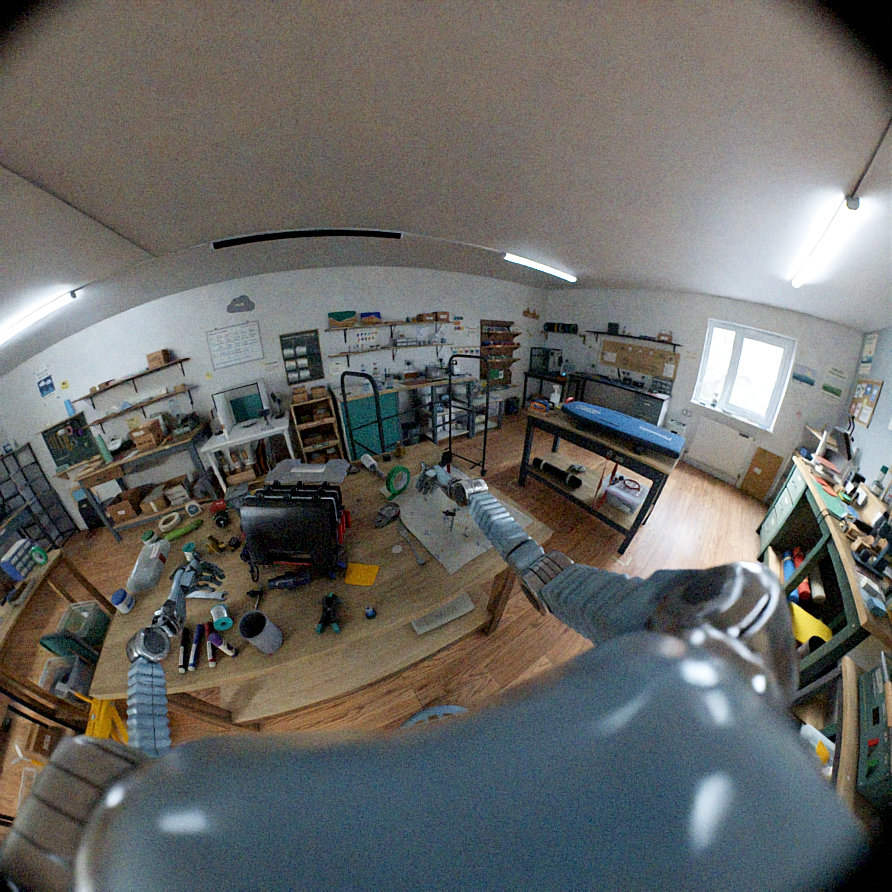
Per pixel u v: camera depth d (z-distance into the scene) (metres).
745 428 1.674
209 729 0.537
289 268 2.020
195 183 0.453
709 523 1.521
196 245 0.939
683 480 2.189
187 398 2.038
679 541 1.457
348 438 2.628
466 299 3.255
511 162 0.684
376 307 2.742
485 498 0.547
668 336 2.246
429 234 1.664
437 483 0.608
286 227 1.166
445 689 0.909
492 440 3.441
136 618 0.383
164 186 0.367
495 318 3.626
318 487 0.677
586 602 0.210
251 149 0.418
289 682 0.736
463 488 0.568
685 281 1.569
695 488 2.017
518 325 3.906
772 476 1.371
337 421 3.110
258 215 0.913
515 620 1.220
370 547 0.756
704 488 1.983
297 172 0.654
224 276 1.661
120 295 0.967
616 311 2.919
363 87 0.279
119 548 1.435
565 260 2.052
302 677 0.768
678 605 0.094
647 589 0.144
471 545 0.747
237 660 0.387
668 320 2.266
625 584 0.185
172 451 1.693
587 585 0.235
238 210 0.790
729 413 1.836
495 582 0.958
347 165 0.688
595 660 0.065
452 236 1.713
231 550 0.694
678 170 0.360
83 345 1.076
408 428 3.393
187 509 0.825
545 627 1.147
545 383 4.684
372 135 0.516
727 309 1.494
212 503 0.911
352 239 1.620
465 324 3.425
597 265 1.986
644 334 2.661
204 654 0.374
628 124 0.271
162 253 0.820
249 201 0.751
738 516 1.466
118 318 1.253
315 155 0.572
